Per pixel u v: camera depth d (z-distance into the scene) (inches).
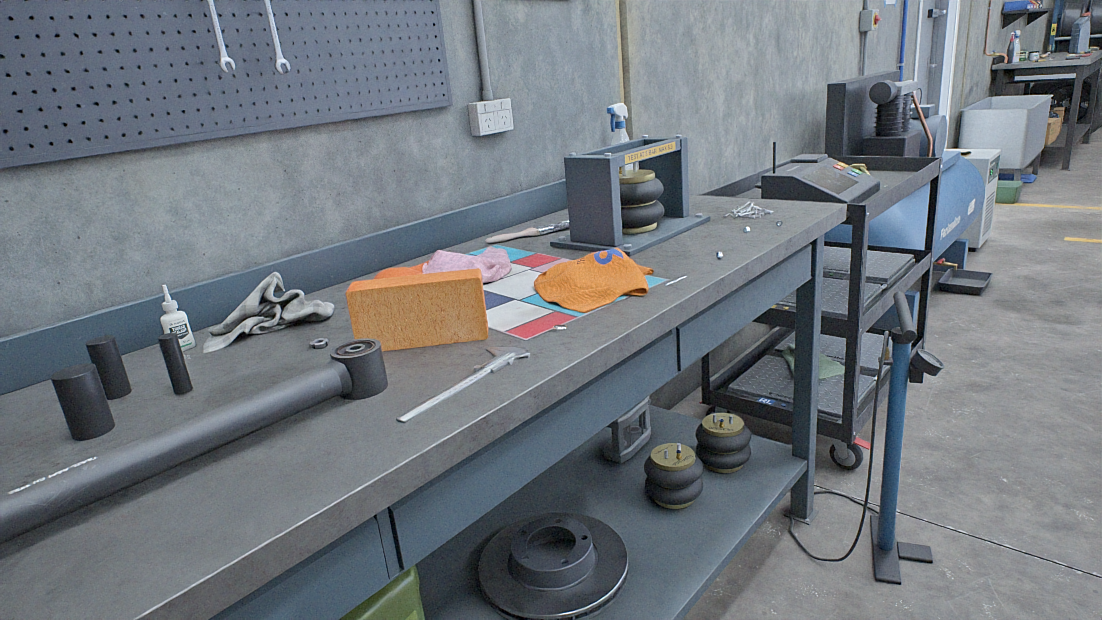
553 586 57.95
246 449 31.51
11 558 25.37
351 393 35.30
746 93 106.99
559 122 75.25
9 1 38.19
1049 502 76.23
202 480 29.32
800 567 70.30
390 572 32.17
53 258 42.18
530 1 69.23
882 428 93.51
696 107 96.40
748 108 108.25
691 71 94.00
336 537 27.17
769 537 74.98
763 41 108.67
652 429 83.45
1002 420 92.69
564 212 74.70
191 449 29.65
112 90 42.52
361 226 58.32
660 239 58.92
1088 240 162.17
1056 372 103.78
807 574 69.29
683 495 67.34
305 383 33.43
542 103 72.77
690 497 67.48
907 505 77.93
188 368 41.60
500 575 60.03
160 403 37.16
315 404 33.98
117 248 44.73
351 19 53.91
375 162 58.42
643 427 80.70
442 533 34.10
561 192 75.34
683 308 45.38
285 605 27.93
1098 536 70.62
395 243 59.70
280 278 47.41
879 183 87.09
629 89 84.15
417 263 60.01
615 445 76.03
